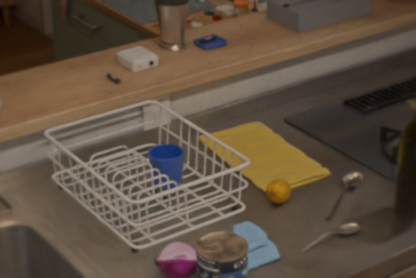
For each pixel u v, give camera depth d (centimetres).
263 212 196.9
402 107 238.6
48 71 223.4
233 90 233.2
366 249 184.7
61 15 358.3
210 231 190.8
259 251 182.9
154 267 180.1
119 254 184.0
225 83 230.9
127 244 187.0
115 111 210.5
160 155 203.2
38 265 193.9
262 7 301.0
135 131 221.1
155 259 175.5
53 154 210.3
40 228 191.9
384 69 259.3
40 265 193.1
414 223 192.7
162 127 214.6
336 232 187.9
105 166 214.6
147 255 183.6
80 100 209.3
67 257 182.8
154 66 225.1
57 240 188.0
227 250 165.1
